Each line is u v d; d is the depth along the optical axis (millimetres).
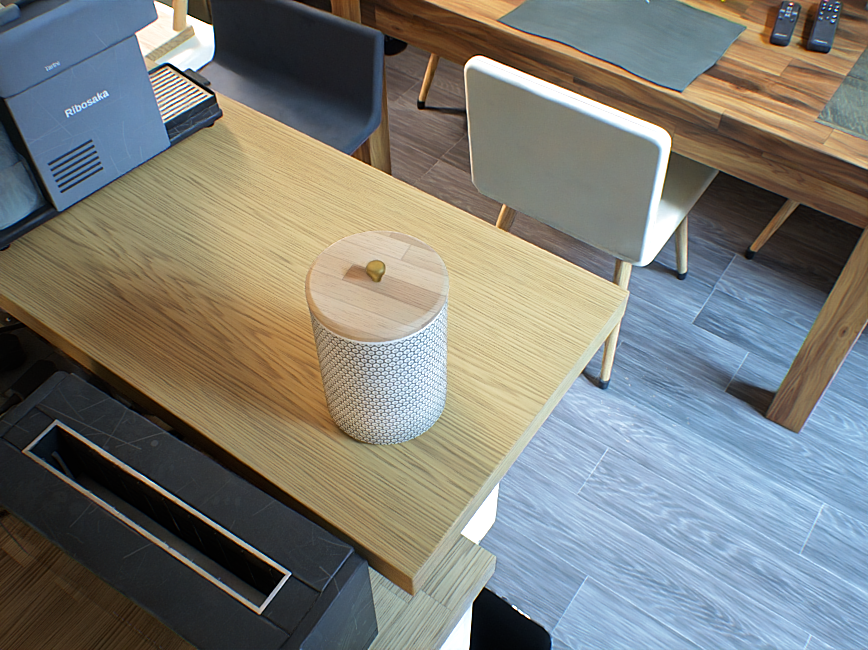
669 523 1917
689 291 2340
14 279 940
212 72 1746
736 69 1695
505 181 1867
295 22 1607
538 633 1559
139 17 930
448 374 853
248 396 840
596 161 1641
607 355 2075
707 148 1687
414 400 755
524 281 928
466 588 902
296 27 1613
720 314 2288
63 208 988
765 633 1763
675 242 2455
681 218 1884
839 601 1802
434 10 1867
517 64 1835
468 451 798
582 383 2155
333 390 762
